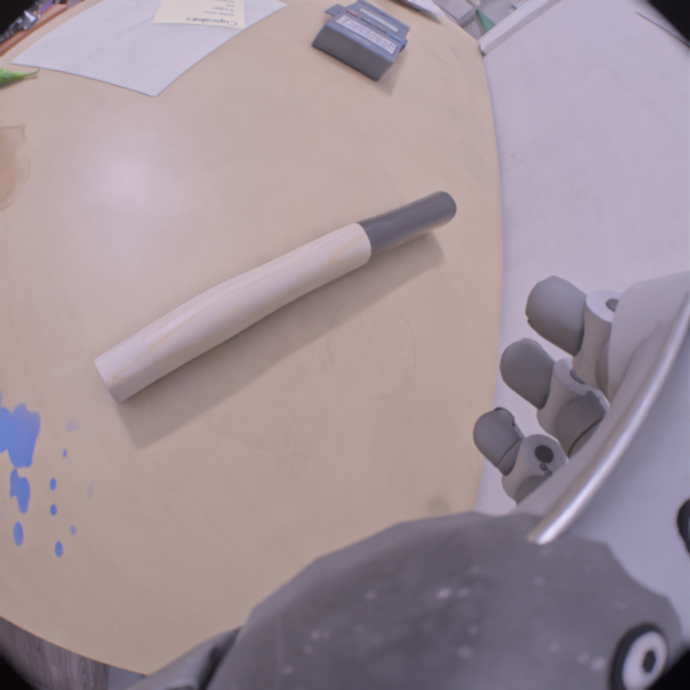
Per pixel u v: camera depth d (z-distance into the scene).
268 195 0.224
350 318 0.237
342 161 0.265
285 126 0.244
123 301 0.166
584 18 0.281
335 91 0.284
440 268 0.294
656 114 0.181
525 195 0.359
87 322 0.154
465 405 0.277
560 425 0.109
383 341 0.247
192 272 0.190
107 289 0.162
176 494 0.161
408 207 0.235
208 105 0.213
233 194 0.211
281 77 0.255
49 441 0.131
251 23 0.253
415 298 0.271
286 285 0.176
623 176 0.227
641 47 0.179
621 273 0.218
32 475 0.120
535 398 0.125
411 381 0.253
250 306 0.164
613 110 0.241
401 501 0.229
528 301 0.111
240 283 0.163
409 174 0.304
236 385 0.191
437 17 0.555
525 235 0.341
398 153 0.304
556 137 0.328
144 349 0.135
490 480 0.271
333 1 0.346
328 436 0.212
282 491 0.191
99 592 0.121
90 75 0.161
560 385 0.111
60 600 0.105
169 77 0.198
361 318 0.242
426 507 0.239
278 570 0.177
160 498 0.156
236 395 0.190
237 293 0.160
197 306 0.150
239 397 0.190
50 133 0.145
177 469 0.165
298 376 0.211
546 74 0.368
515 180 0.384
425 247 0.291
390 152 0.299
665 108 0.168
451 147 0.359
